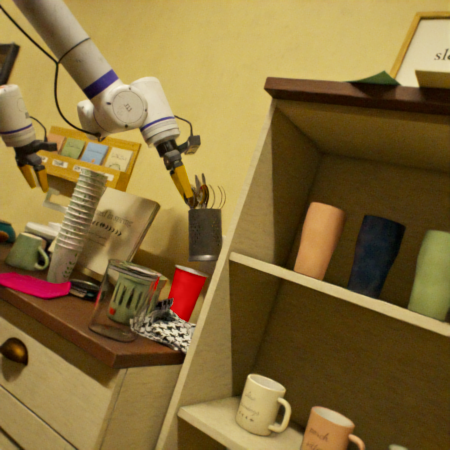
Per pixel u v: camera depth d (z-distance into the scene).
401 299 1.053
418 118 0.830
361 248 0.931
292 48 1.383
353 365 1.076
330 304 1.136
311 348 1.136
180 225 1.457
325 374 1.105
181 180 1.198
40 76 2.068
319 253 0.984
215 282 0.979
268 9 1.465
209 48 1.562
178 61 1.626
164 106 1.216
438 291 0.844
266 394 0.957
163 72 1.654
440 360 0.985
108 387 0.875
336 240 0.992
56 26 0.966
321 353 1.121
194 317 1.353
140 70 1.722
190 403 1.002
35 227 1.501
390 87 0.824
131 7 1.834
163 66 1.661
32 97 2.064
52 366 0.967
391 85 0.824
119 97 1.016
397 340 1.038
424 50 1.124
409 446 0.979
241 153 1.395
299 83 0.926
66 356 0.952
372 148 1.064
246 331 1.131
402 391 1.010
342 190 1.185
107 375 0.883
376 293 0.918
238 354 1.126
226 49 1.521
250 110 1.414
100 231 1.388
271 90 0.964
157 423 1.004
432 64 1.095
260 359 1.200
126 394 0.898
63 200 1.789
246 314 1.111
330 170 1.215
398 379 1.019
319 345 1.128
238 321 1.087
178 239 1.449
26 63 2.155
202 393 1.033
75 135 1.824
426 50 1.122
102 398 0.877
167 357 0.977
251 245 1.053
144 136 1.223
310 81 0.914
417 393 0.994
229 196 1.383
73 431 0.897
